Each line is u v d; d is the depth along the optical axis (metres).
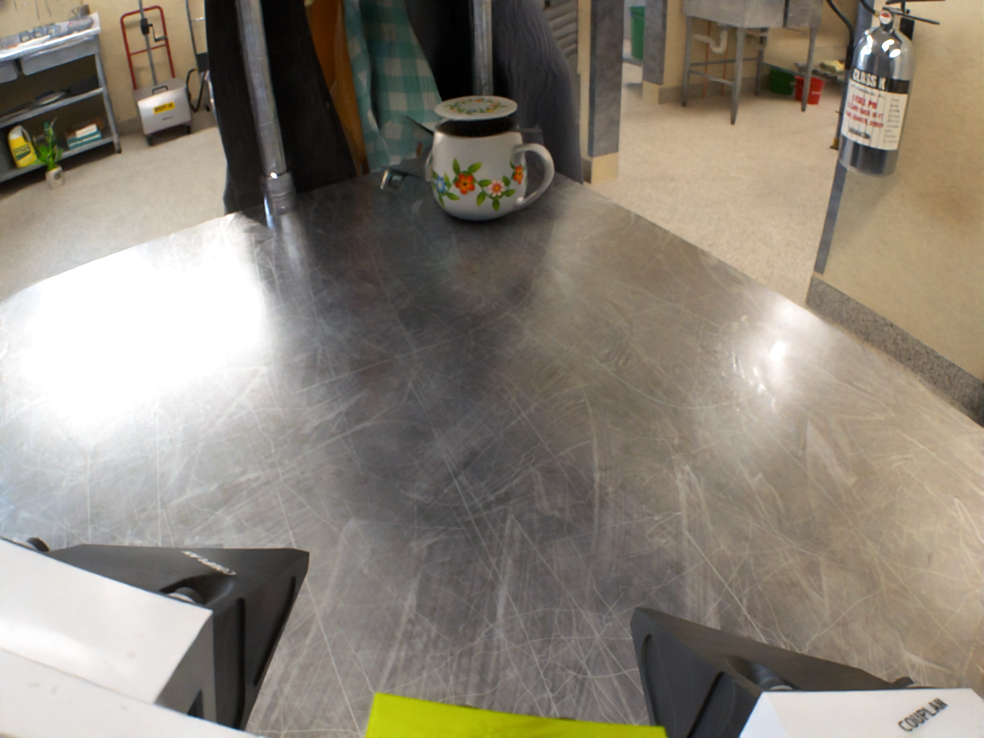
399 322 0.521
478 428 0.422
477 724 0.054
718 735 0.090
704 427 0.414
